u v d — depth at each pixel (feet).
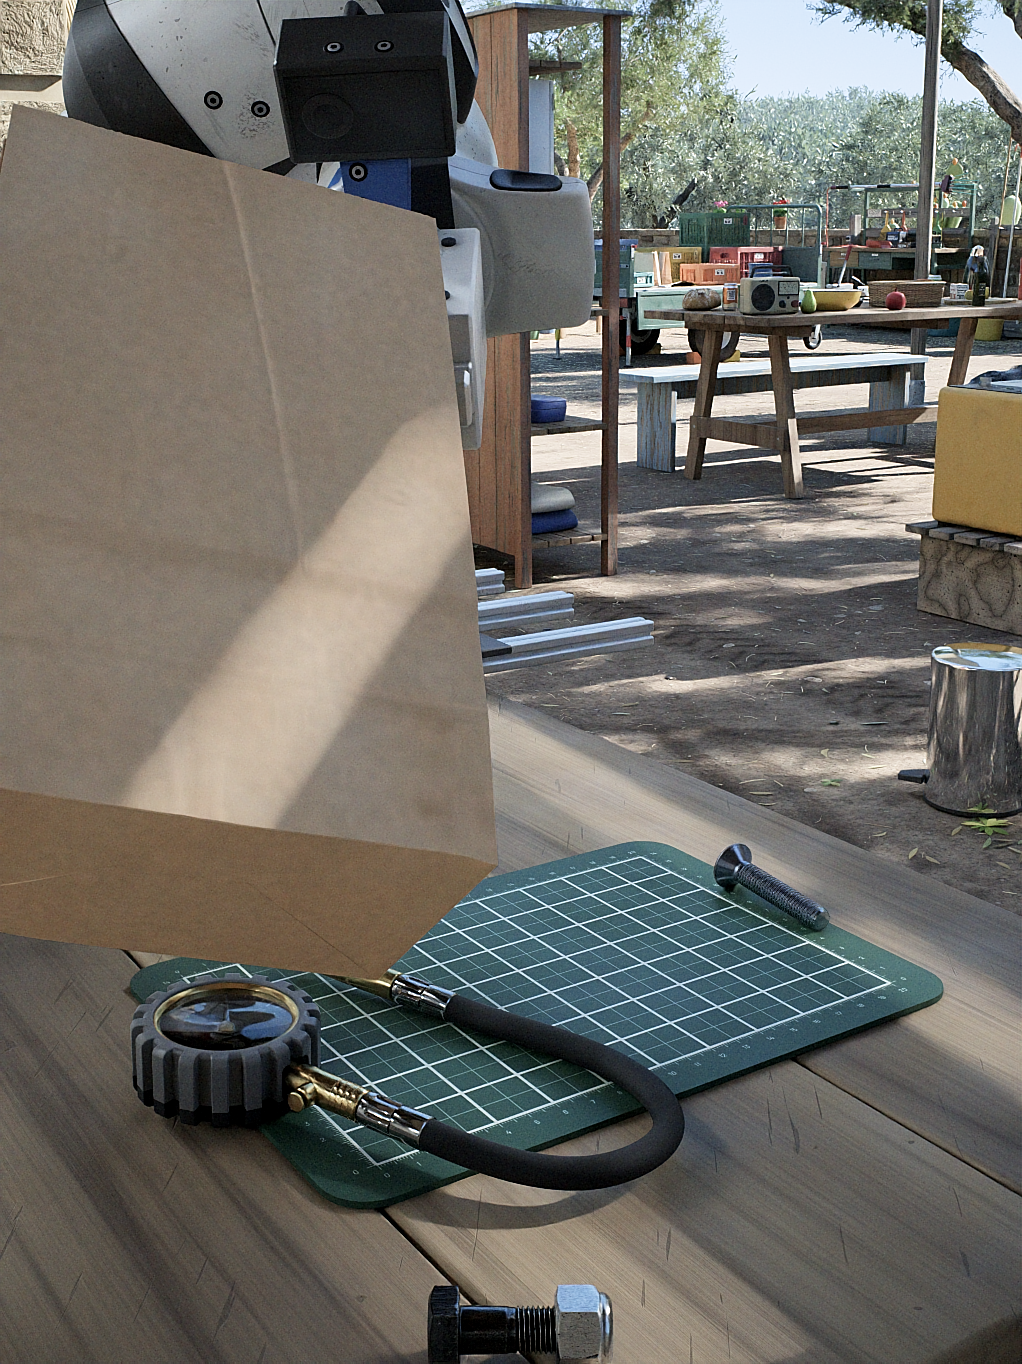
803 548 18.902
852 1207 1.796
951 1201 1.803
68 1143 1.941
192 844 1.346
